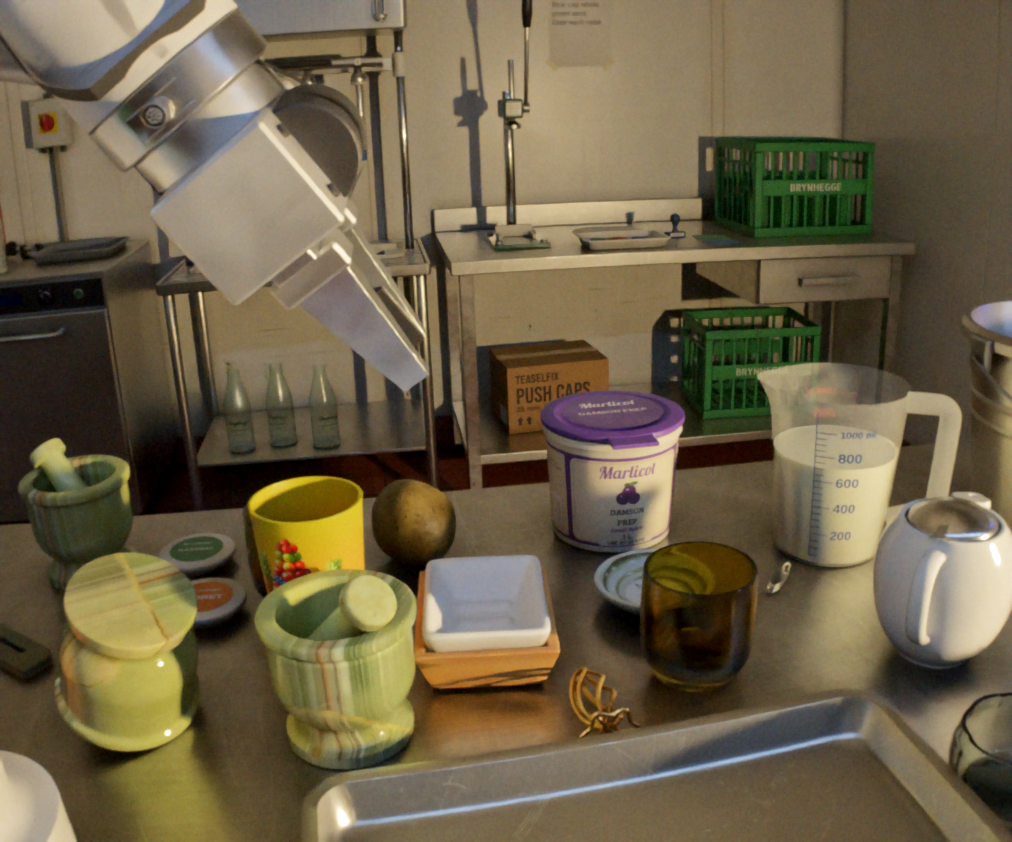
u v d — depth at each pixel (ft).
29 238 9.901
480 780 1.696
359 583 1.760
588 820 1.658
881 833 1.558
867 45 9.951
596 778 1.739
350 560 2.095
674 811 1.667
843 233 9.589
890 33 9.432
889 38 9.468
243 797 1.740
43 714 1.981
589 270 10.957
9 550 2.783
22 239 9.892
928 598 1.848
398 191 10.361
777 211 9.617
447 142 10.264
